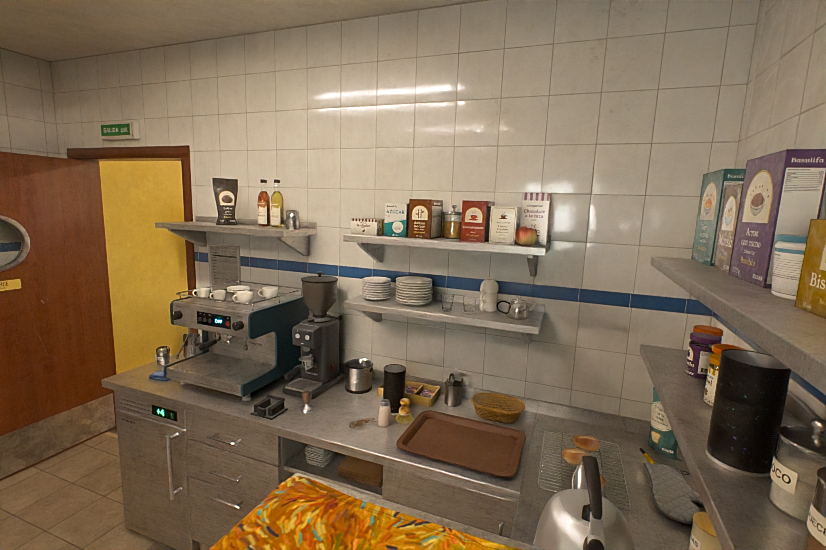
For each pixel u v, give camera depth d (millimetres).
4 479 2681
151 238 3688
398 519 321
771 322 567
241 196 2442
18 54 2724
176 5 1978
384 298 1976
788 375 715
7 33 2404
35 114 2836
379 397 2059
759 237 881
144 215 3609
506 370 2005
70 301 2929
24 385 2724
